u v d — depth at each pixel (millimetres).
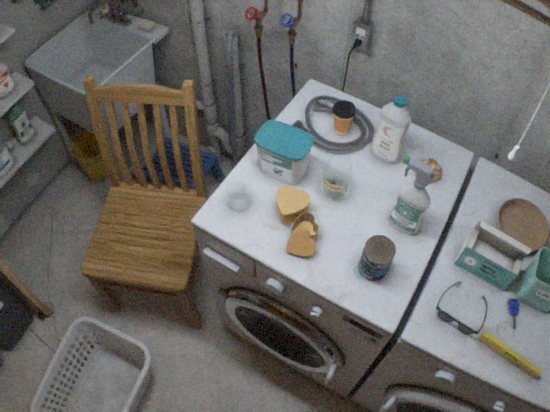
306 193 1401
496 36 1332
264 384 2095
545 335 1210
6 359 2076
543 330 1219
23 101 2212
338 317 1343
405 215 1342
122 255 1942
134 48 2229
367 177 1517
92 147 2739
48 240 2486
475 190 1497
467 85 1548
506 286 1268
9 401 1945
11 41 1928
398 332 1402
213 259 1473
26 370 2058
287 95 2125
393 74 1706
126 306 2290
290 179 1467
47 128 2263
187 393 2060
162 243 1981
